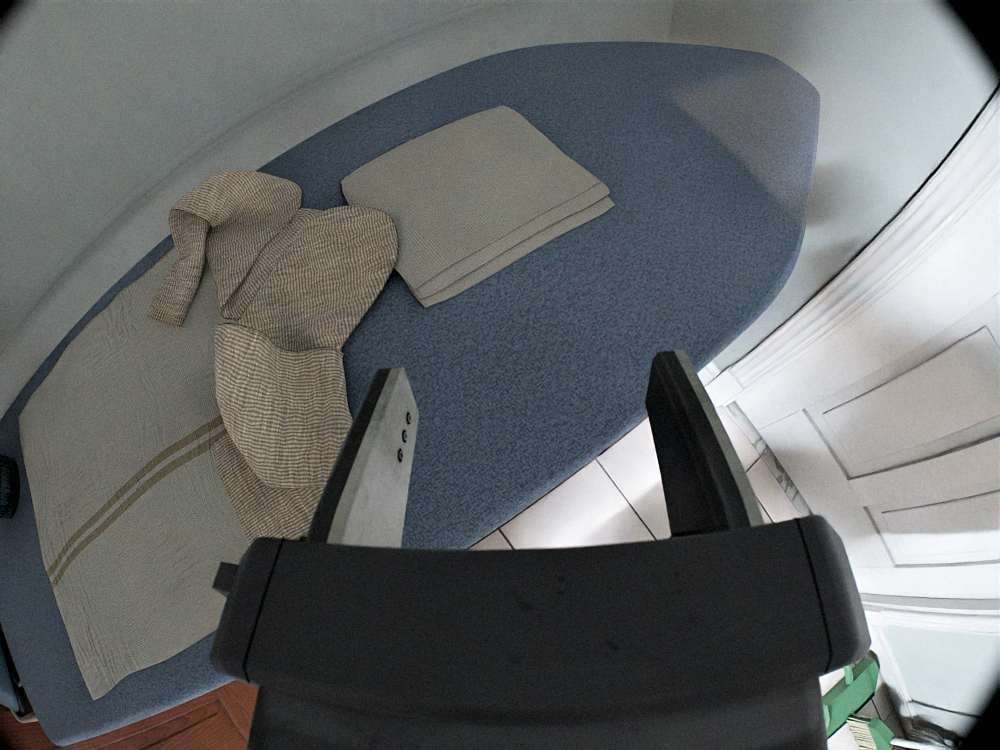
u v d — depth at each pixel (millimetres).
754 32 399
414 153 312
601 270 274
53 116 186
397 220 292
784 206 286
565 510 1057
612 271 273
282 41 291
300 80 341
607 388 248
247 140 361
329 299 278
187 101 280
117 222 321
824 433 815
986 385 341
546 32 443
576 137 318
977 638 352
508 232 283
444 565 56
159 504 242
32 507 246
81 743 300
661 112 327
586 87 343
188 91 273
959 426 420
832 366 694
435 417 250
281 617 51
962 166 228
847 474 784
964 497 435
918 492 557
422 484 238
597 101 334
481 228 285
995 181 192
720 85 344
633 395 245
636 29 500
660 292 266
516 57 367
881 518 706
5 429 278
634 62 358
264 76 312
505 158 303
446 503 233
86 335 298
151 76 234
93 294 357
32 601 215
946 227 305
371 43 348
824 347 693
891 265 424
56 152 213
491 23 396
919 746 393
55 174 228
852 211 454
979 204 234
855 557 833
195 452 253
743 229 279
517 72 356
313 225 286
